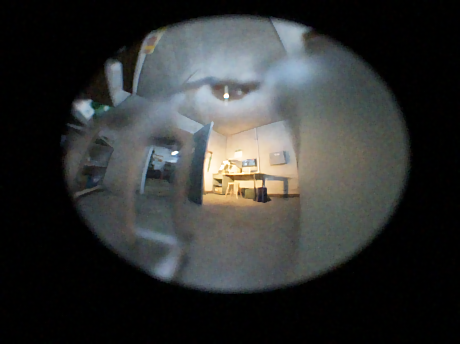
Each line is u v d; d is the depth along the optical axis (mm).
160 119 195
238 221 698
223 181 2315
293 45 316
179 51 487
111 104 381
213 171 2668
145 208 605
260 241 352
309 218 140
